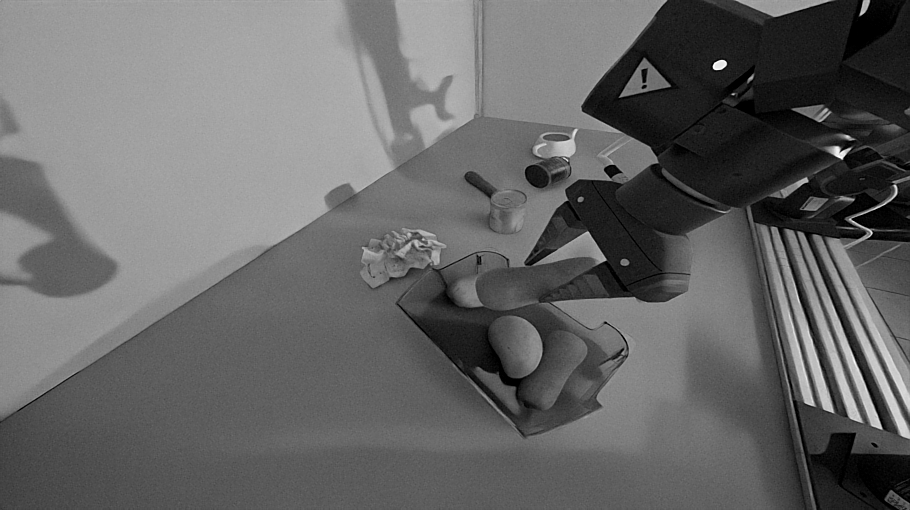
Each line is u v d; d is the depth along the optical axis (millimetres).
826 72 101
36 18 304
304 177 654
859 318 455
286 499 330
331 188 733
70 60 332
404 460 354
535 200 763
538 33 931
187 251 513
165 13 379
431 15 787
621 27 836
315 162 662
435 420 386
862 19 123
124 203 418
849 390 374
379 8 644
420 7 743
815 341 441
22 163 332
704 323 481
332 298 542
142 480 347
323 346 470
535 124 1165
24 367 399
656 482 332
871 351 411
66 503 334
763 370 421
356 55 642
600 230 213
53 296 395
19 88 312
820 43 99
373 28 651
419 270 589
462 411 393
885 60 93
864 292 520
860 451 319
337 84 631
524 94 1105
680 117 139
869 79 104
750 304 505
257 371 443
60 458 366
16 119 318
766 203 664
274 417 394
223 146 495
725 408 386
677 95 135
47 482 349
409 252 608
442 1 802
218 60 444
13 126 318
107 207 405
